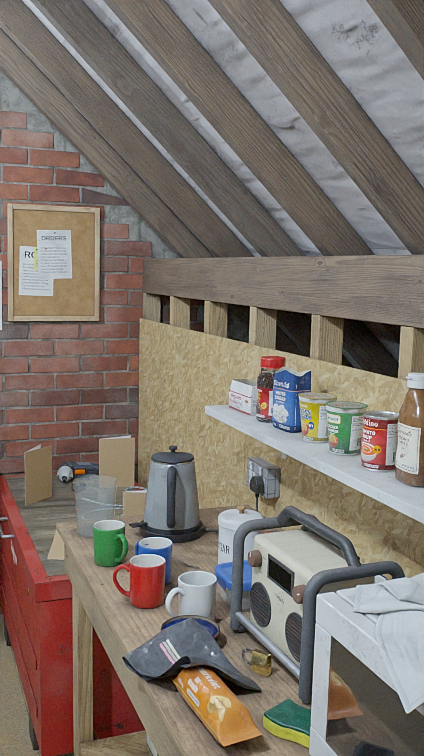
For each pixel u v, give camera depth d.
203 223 2.744
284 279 2.155
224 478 2.587
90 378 3.455
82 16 2.111
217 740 1.142
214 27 1.726
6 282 3.263
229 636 1.513
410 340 1.617
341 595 1.082
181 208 2.706
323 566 1.334
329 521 1.932
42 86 2.855
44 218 3.272
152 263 3.333
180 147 2.265
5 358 3.305
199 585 1.600
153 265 3.320
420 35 1.150
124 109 2.562
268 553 1.433
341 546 1.310
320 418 1.716
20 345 3.320
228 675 1.275
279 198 1.990
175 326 3.044
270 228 2.408
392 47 1.358
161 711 1.250
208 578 1.590
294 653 1.343
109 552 1.843
